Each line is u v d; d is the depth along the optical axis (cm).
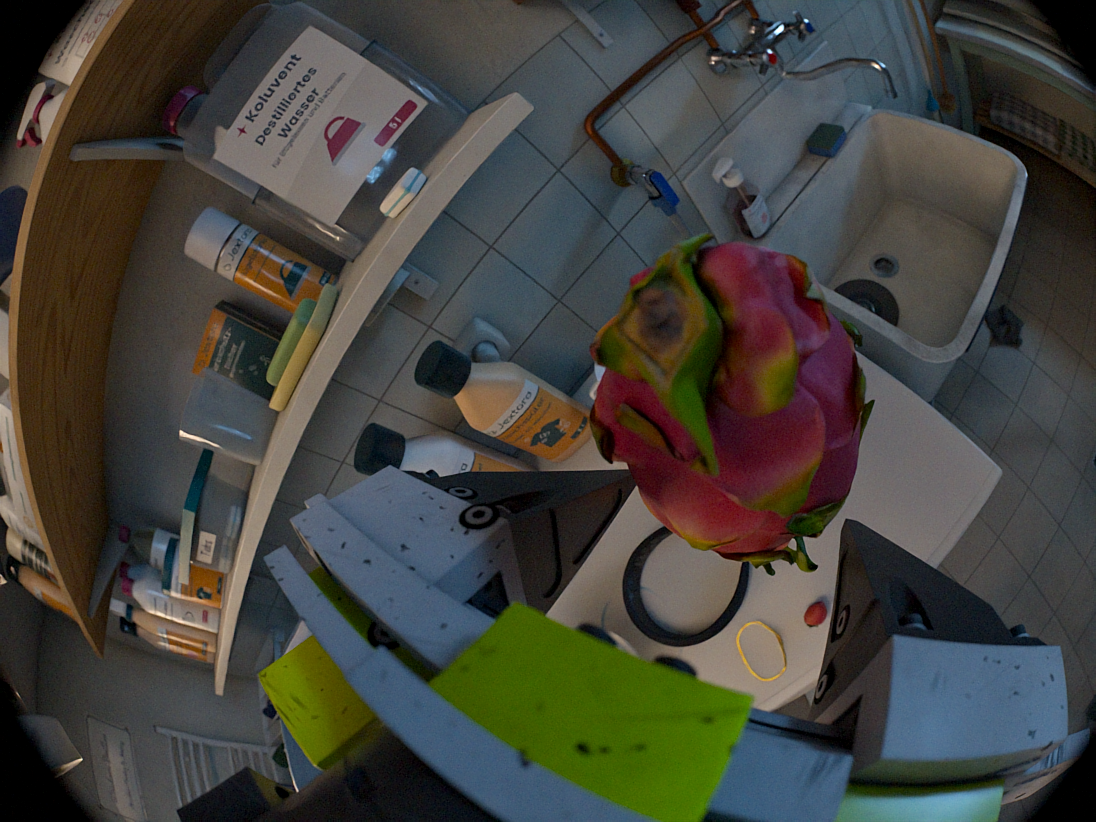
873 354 52.1
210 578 39.4
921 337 54.7
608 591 46.9
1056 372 49.7
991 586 53.6
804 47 43.6
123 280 26.7
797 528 7.1
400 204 23.3
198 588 37.2
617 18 35.0
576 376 72.7
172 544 36.6
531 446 55.6
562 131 44.6
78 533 23.8
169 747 39.0
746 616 34.4
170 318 34.1
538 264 56.1
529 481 10.3
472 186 45.1
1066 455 42.2
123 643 54.1
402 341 54.2
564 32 34.9
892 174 59.3
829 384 6.0
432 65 32.7
